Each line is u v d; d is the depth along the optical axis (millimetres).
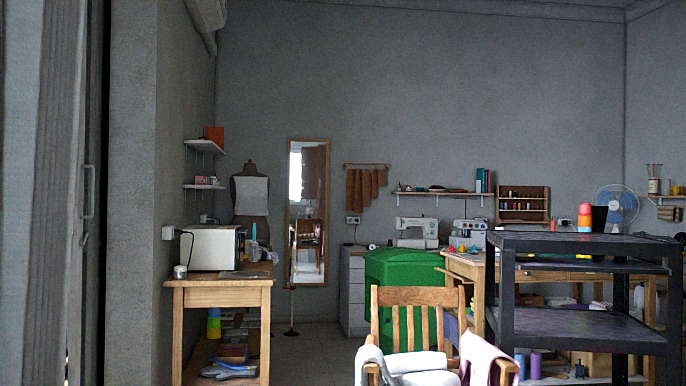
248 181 4379
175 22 2774
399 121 5004
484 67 5127
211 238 2703
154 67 2329
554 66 5232
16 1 832
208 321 3357
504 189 5145
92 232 2262
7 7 828
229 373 2637
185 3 3061
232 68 4782
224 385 2547
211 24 3491
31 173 839
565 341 2022
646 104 5033
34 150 843
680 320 1954
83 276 2281
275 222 4833
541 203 5200
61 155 981
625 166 5315
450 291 2083
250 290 2534
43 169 903
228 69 4777
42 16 848
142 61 2322
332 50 4914
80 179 1997
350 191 4850
